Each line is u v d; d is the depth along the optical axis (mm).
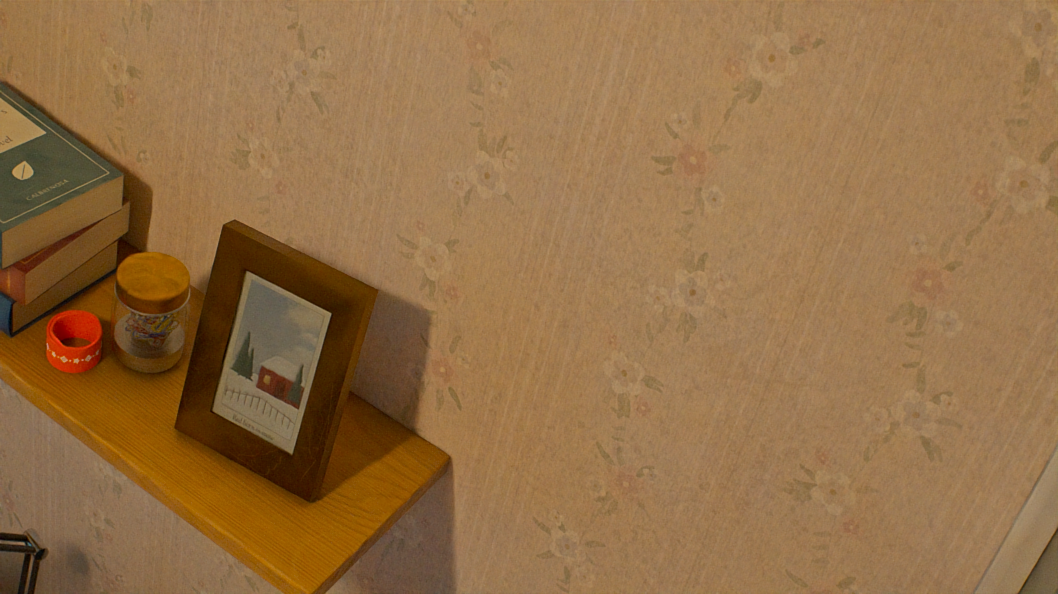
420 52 1002
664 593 1092
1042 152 795
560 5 926
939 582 954
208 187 1176
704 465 1020
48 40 1211
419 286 1095
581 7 919
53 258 1112
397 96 1029
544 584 1158
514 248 1030
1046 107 783
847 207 877
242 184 1152
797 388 952
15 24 1227
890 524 956
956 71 804
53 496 1516
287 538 1033
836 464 960
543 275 1027
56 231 1116
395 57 1016
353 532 1055
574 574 1135
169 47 1133
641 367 1014
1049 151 793
